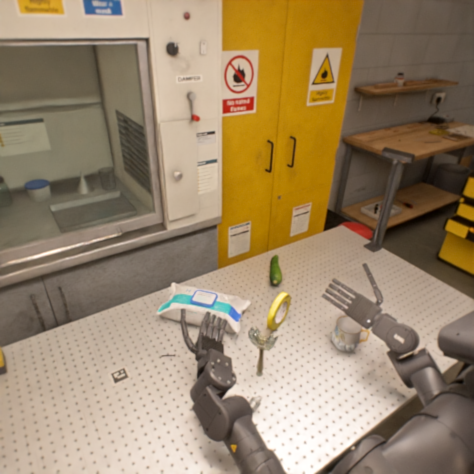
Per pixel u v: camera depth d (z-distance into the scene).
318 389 1.028
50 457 0.855
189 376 1.054
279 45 1.662
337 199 3.185
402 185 3.787
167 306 1.217
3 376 1.039
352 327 1.168
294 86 1.816
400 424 1.752
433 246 3.134
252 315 1.273
